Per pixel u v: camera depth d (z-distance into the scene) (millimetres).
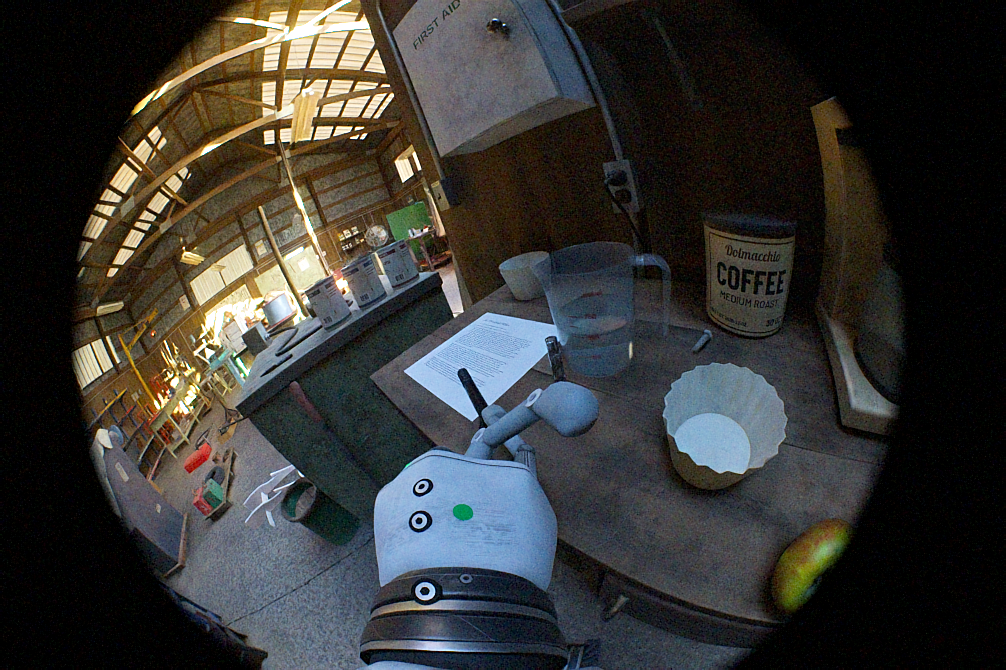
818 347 166
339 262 8068
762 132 182
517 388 358
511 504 83
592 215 550
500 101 374
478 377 407
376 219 8632
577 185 530
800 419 131
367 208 8445
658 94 281
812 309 214
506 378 384
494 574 54
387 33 487
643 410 252
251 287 6130
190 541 732
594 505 186
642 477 190
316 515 876
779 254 178
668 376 275
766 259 192
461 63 355
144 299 3227
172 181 2562
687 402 209
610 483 198
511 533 71
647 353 323
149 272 3211
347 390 704
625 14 133
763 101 141
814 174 137
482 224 826
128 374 2133
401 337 801
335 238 7800
